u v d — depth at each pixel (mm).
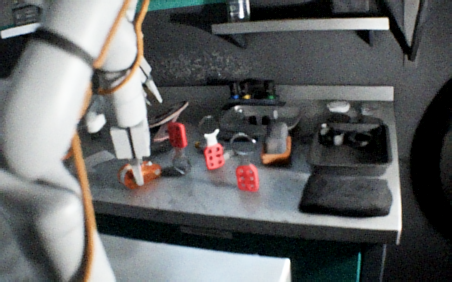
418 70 1074
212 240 778
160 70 1341
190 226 780
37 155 333
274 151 848
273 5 1129
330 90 1172
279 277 531
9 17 1456
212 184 815
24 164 325
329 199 675
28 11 1284
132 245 629
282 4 1120
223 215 712
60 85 342
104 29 379
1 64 1583
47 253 378
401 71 1092
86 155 1019
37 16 1282
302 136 973
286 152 859
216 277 545
